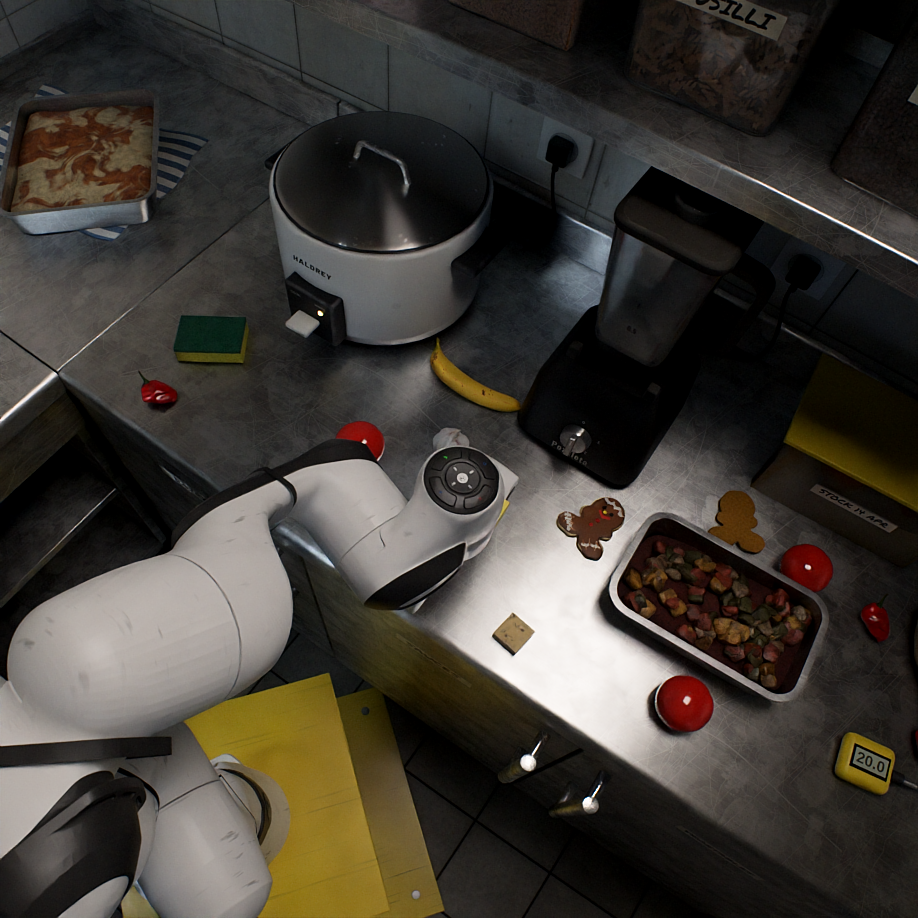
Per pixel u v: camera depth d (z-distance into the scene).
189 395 1.094
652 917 1.554
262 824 0.865
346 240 0.964
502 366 1.151
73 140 1.289
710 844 0.943
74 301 1.169
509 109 1.131
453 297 1.092
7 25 1.400
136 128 1.312
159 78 1.459
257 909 0.647
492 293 1.222
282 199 0.996
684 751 0.885
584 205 1.188
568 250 1.258
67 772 0.384
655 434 0.961
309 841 0.980
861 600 0.993
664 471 1.076
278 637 0.499
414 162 1.031
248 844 0.667
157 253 1.227
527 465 1.068
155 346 1.134
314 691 1.079
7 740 0.387
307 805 1.003
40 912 0.342
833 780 0.874
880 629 0.957
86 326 1.146
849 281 1.005
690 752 0.885
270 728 1.050
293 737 1.046
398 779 1.661
